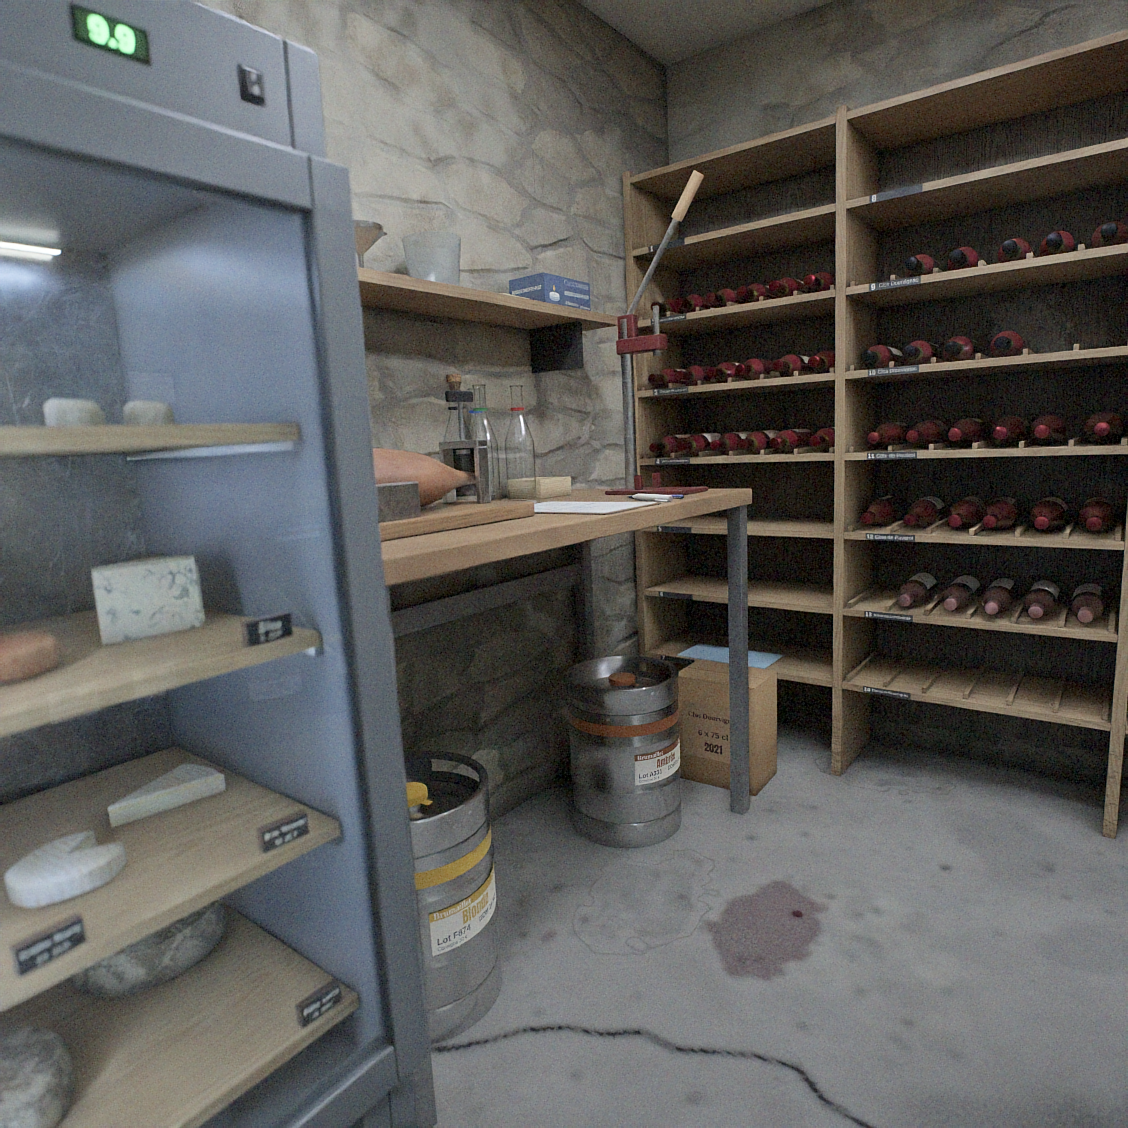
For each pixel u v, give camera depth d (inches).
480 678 78.06
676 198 98.95
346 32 60.59
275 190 30.04
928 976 54.74
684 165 87.53
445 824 49.06
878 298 81.68
